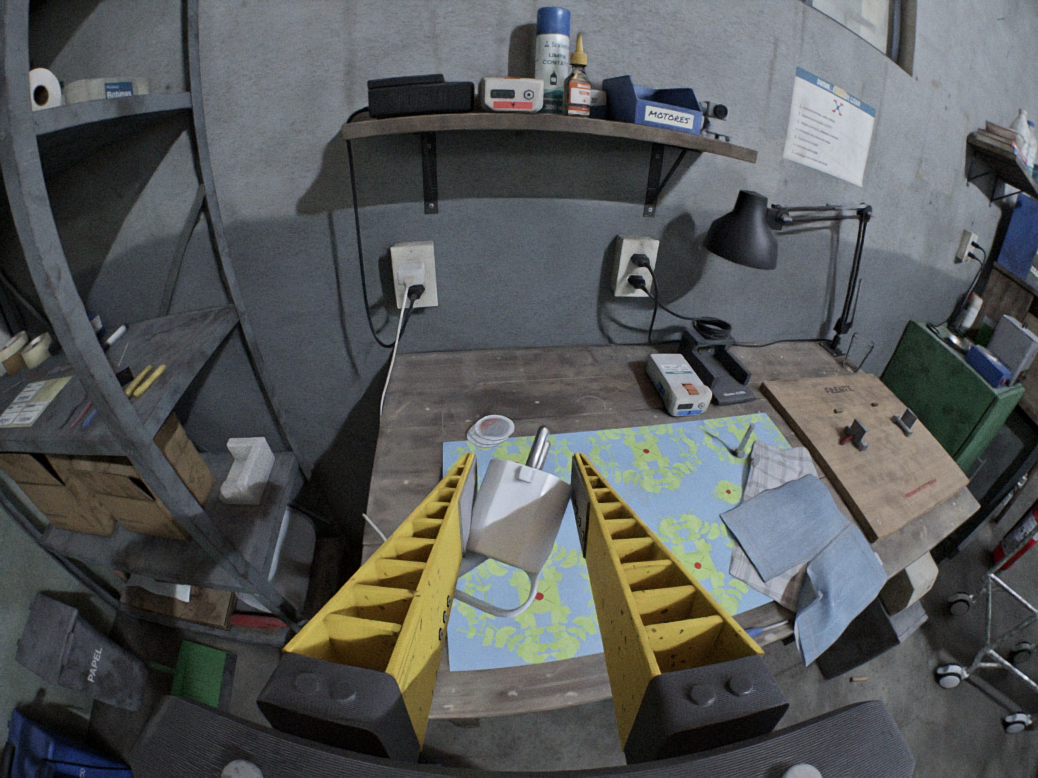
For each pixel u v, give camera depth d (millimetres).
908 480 494
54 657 370
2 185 172
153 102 298
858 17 453
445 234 660
